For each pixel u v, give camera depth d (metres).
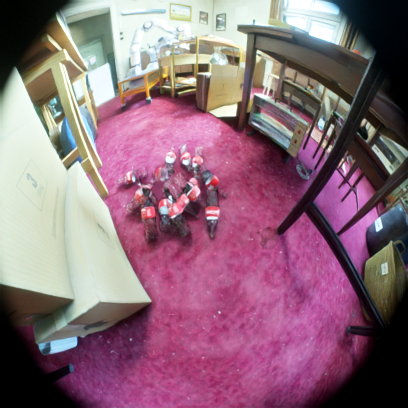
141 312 0.340
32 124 0.081
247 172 0.683
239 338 0.295
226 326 0.327
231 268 0.441
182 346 0.282
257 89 2.059
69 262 0.151
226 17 1.278
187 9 1.063
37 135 0.104
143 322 0.320
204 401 0.128
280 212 0.560
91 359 0.153
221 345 0.284
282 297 0.362
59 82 0.150
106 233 0.352
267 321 0.319
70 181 0.265
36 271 0.058
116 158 0.750
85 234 0.209
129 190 0.612
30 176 0.086
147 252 0.464
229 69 0.788
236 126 0.949
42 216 0.109
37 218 0.093
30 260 0.053
